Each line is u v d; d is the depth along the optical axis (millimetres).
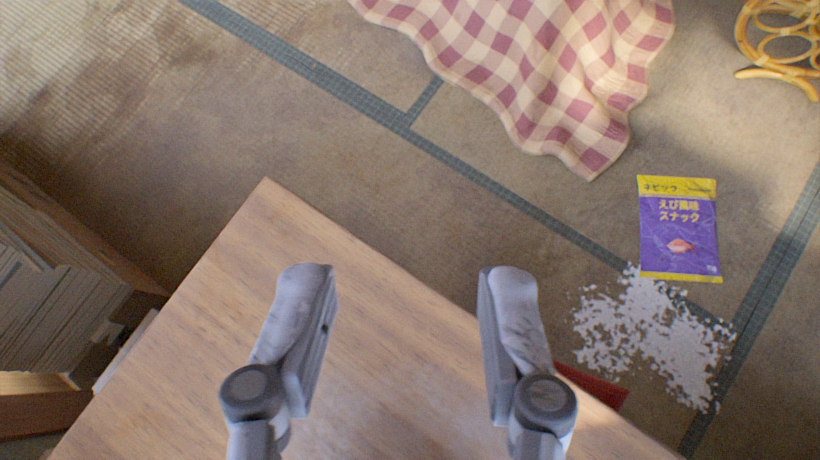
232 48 1405
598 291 1153
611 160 1205
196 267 491
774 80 1246
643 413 1079
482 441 429
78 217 1313
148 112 1376
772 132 1213
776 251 1141
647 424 1073
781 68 1169
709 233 1152
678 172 1207
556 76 1237
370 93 1331
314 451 439
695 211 1165
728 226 1165
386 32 1375
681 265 1139
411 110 1309
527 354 106
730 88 1251
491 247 1200
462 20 1294
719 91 1251
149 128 1362
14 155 1378
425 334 456
